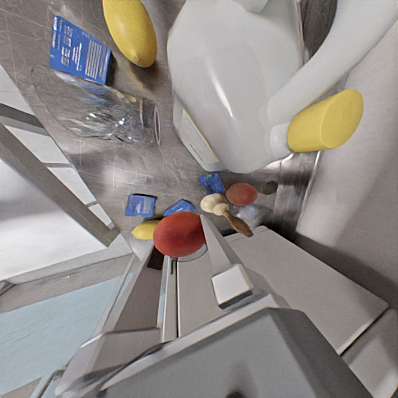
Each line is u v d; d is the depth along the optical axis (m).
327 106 0.052
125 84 0.160
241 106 0.069
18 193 0.145
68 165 0.600
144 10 0.115
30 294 0.889
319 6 0.180
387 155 0.172
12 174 0.137
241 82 0.062
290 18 0.058
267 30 0.057
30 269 0.185
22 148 0.153
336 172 0.232
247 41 0.056
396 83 0.151
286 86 0.060
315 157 0.239
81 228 0.186
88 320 0.698
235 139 0.083
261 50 0.059
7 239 0.160
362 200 0.209
